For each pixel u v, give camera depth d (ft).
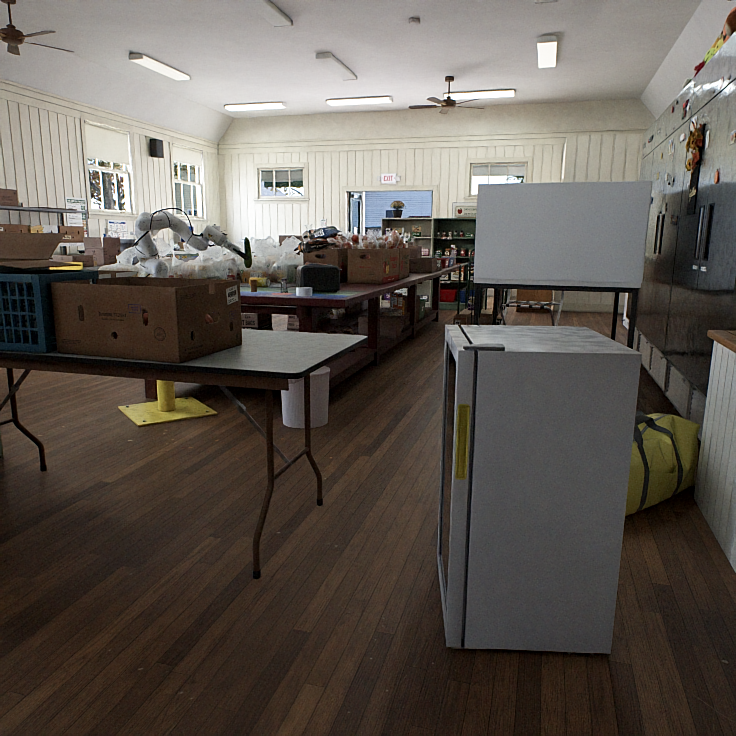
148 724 4.770
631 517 8.423
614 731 4.745
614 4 22.039
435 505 8.743
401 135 40.672
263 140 43.323
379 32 25.271
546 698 5.080
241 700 5.026
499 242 13.551
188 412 13.110
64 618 6.080
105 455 10.609
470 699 5.061
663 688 5.206
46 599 6.395
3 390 14.982
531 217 13.252
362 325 20.160
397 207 32.641
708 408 8.620
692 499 9.030
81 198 31.853
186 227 12.244
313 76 32.250
